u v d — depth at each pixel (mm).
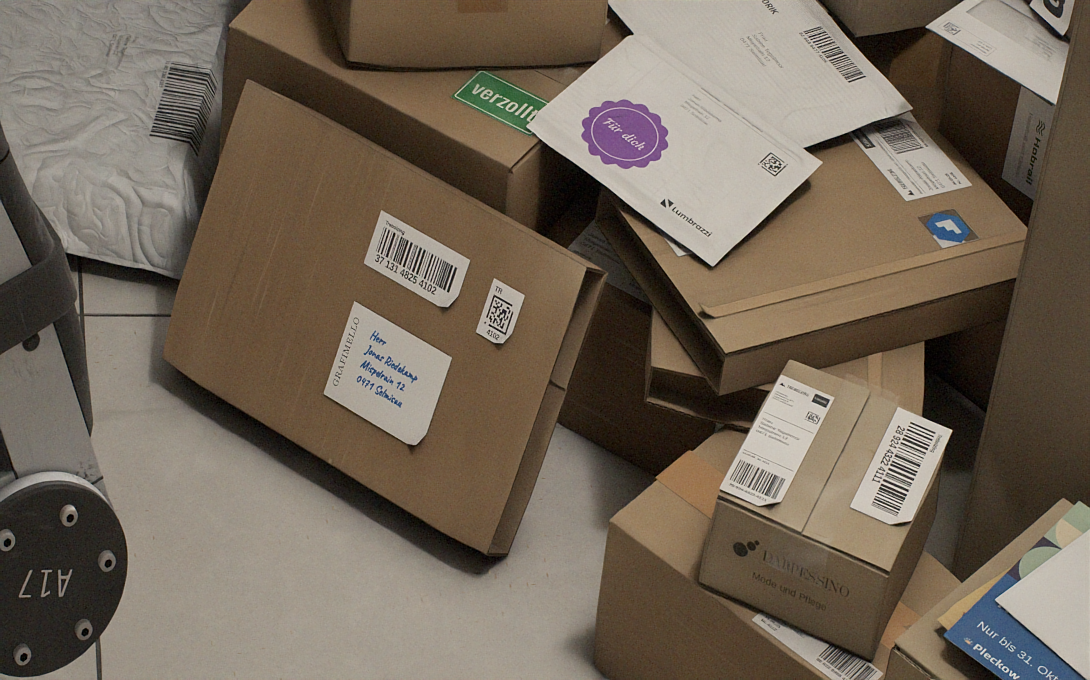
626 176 2455
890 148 2578
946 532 2550
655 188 2449
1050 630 2091
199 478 2467
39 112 2700
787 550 2185
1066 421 2258
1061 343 2239
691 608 2255
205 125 2741
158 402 2534
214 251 2514
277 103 2496
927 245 2475
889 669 2100
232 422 2528
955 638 2076
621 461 2561
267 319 2490
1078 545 2163
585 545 2471
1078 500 2275
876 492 2220
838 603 2186
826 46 2634
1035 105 2530
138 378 2555
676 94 2530
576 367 2552
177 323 2527
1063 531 2179
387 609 2379
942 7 2697
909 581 2277
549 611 2404
